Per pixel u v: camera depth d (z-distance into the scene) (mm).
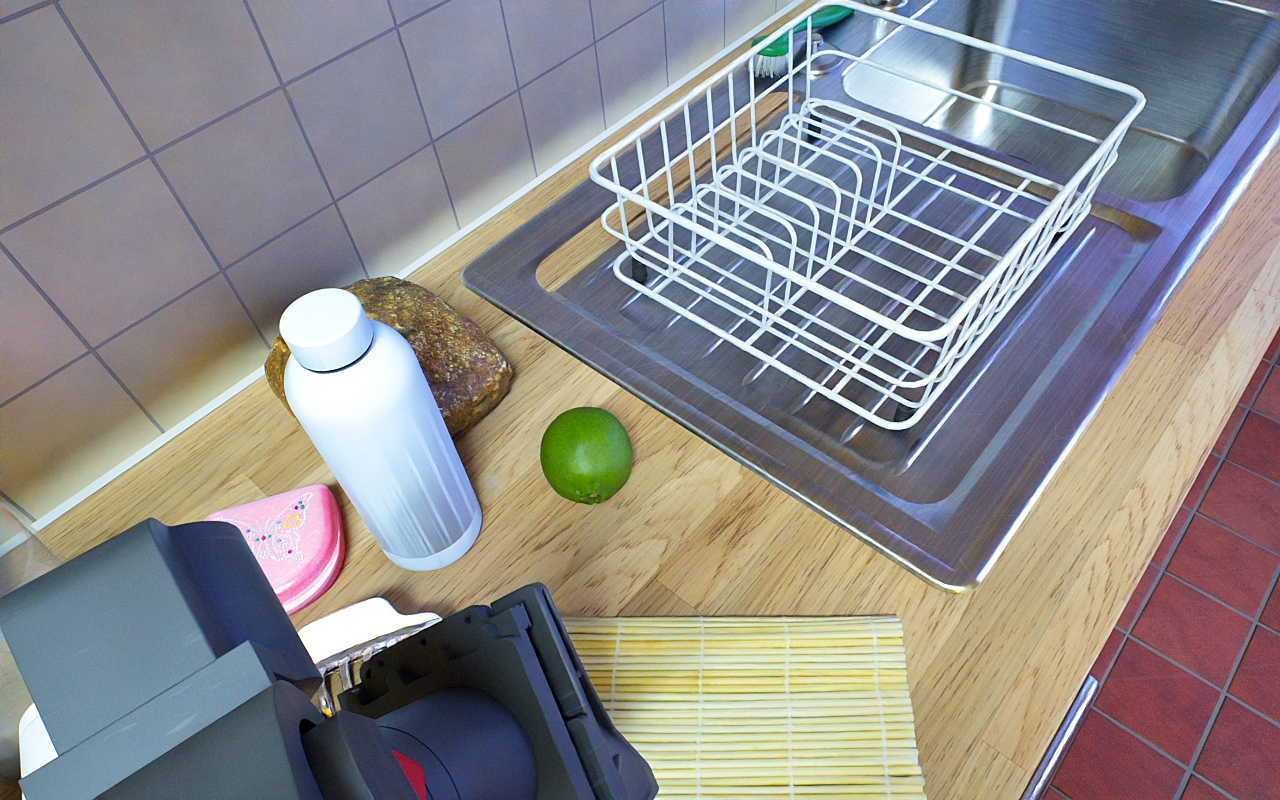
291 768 130
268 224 624
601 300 719
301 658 224
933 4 1007
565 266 744
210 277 608
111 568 195
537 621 307
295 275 663
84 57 483
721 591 536
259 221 617
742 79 919
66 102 487
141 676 187
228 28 535
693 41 907
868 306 695
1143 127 1097
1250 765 1281
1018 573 531
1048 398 615
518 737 275
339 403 421
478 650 288
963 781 456
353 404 423
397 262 737
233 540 233
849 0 770
